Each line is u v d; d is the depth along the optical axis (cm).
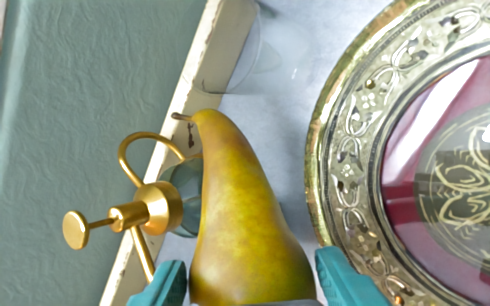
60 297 38.3
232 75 34.1
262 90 32.4
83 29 24.2
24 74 23.0
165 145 33.0
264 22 31.6
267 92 32.1
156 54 29.9
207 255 16.2
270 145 32.5
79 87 26.3
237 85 33.9
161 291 14.1
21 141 25.3
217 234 16.5
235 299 14.8
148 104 32.3
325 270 15.0
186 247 39.9
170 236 41.2
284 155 31.8
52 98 25.2
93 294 42.6
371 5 26.5
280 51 31.0
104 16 24.8
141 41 28.1
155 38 28.9
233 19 29.9
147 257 23.7
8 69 22.4
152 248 40.8
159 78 31.6
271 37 31.4
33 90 23.9
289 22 30.3
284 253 15.9
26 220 29.4
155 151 33.8
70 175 30.2
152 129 34.5
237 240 15.9
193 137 34.9
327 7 28.3
